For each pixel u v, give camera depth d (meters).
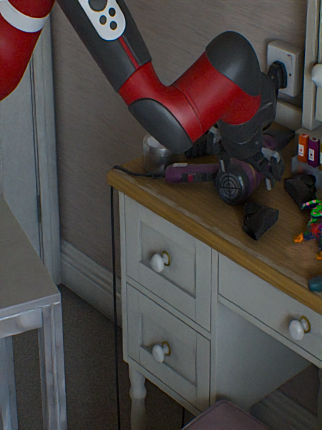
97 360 3.221
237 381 2.356
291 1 2.488
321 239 2.091
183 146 1.745
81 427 2.976
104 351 3.256
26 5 2.018
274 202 2.263
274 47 2.515
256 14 2.585
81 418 3.007
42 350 2.144
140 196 2.312
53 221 3.465
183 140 1.737
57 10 3.216
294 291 2.013
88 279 3.432
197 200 2.274
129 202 2.381
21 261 2.195
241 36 1.755
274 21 2.545
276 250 2.109
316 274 2.038
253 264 2.085
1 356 2.563
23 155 3.330
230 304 2.201
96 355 3.241
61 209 3.478
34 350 3.265
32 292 2.103
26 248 2.235
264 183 2.331
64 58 3.251
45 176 3.390
